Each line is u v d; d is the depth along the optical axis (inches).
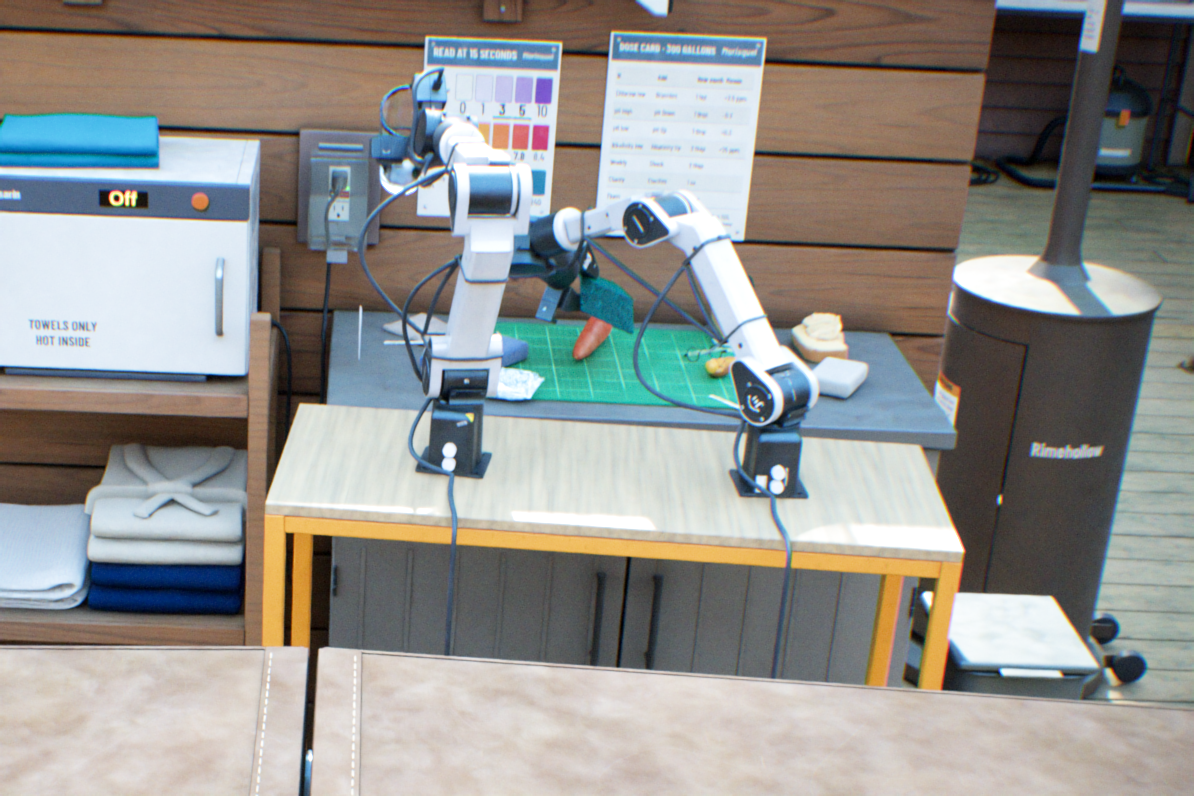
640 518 105.85
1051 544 163.46
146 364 125.07
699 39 130.17
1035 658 136.51
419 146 110.07
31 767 78.23
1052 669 135.91
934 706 86.95
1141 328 158.07
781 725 84.26
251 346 122.67
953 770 81.99
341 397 122.16
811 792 79.62
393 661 86.84
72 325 124.03
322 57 130.74
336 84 131.44
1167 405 236.46
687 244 109.13
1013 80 339.31
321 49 130.53
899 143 133.00
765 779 80.25
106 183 120.50
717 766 80.87
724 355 131.61
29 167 122.50
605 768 80.03
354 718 81.84
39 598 131.64
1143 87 339.73
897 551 104.05
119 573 130.28
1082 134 156.14
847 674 128.69
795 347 133.68
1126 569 194.33
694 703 85.44
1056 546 163.59
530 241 117.19
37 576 131.49
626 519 105.66
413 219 135.10
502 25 129.91
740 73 131.05
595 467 111.89
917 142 132.97
